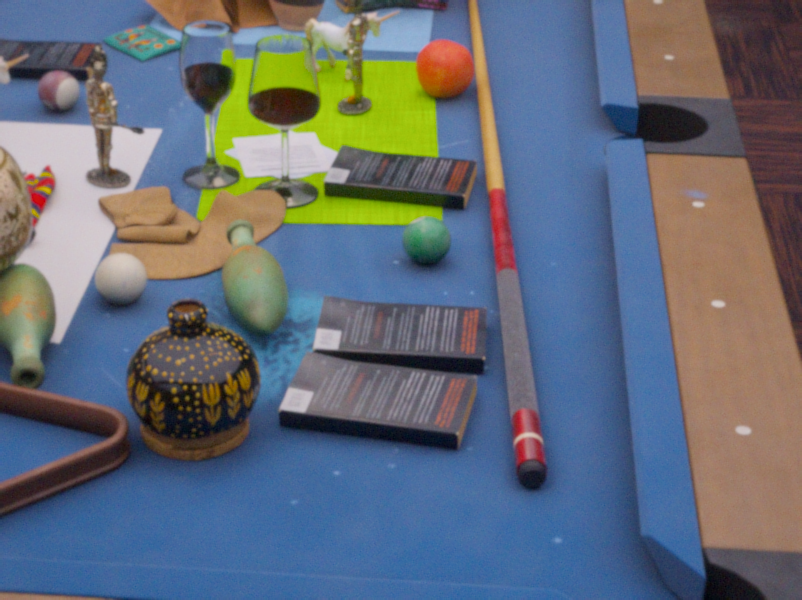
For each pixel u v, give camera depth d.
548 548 1.512
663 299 1.831
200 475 1.599
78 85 2.349
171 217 2.036
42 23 2.666
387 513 1.552
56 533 1.516
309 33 2.490
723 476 1.540
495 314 1.881
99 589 1.382
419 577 1.472
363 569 1.480
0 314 1.747
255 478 1.597
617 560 1.498
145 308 1.877
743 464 1.557
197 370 1.578
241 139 2.280
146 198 2.069
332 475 1.603
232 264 1.841
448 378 1.719
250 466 1.614
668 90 2.358
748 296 1.839
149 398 1.584
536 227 2.073
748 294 1.843
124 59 2.537
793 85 4.575
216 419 1.589
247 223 1.953
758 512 1.492
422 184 2.118
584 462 1.631
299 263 1.977
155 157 2.230
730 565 1.422
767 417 1.628
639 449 1.579
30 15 2.697
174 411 1.579
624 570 1.486
